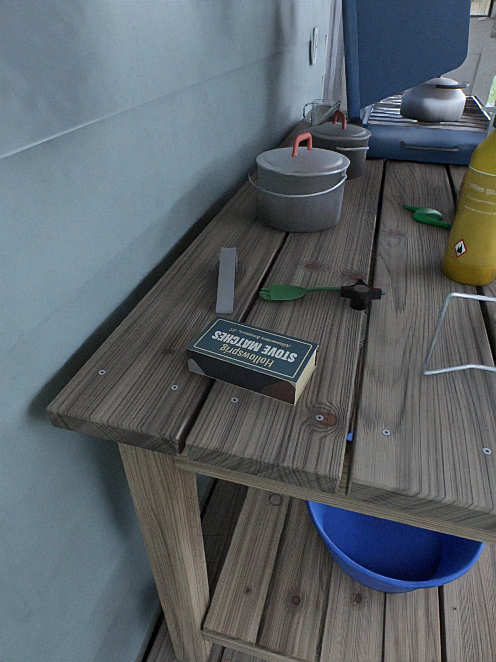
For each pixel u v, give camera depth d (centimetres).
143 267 64.7
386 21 92.6
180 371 46.8
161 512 56.1
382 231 75.4
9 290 39.6
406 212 82.2
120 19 49.4
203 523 113.9
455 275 61.2
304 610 79.1
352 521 92.5
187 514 59.3
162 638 92.9
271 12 105.6
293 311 55.9
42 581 51.1
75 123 43.8
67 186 45.8
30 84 38.0
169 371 46.8
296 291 58.6
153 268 67.5
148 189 61.2
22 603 48.3
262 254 68.4
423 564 85.2
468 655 73.3
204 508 122.7
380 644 92.0
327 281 61.8
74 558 59.2
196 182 76.1
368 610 79.1
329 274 63.4
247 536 90.3
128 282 61.2
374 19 93.1
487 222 55.5
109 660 75.6
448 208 83.9
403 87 98.2
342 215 81.0
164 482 51.8
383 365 47.6
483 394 44.0
